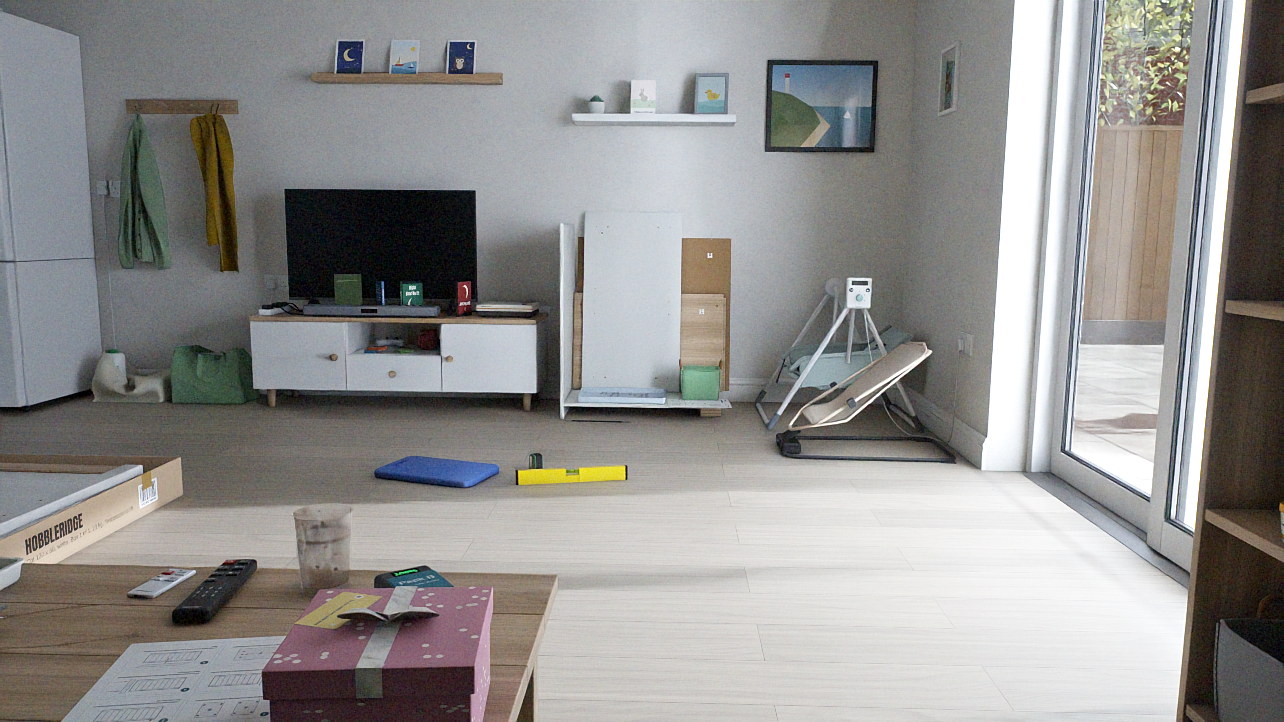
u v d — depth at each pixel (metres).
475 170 4.707
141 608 1.139
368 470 3.380
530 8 4.588
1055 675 1.862
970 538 2.692
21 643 1.041
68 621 1.100
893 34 4.550
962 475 3.391
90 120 4.735
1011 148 3.302
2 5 4.669
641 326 4.663
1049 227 3.285
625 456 3.626
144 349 4.893
